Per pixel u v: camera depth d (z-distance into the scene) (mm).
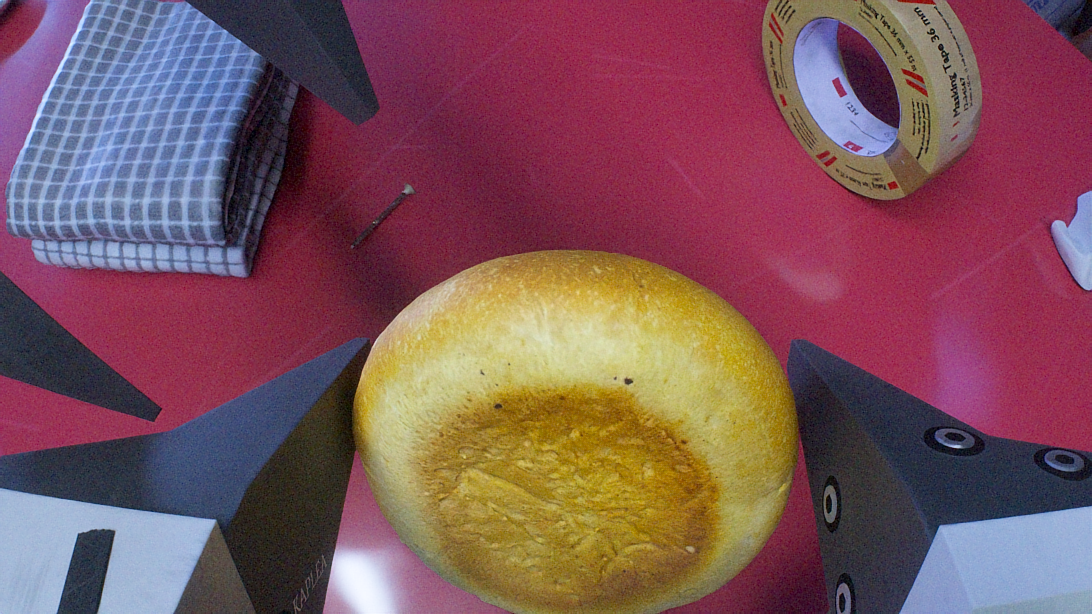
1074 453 80
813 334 386
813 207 419
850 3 337
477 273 107
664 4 493
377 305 402
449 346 104
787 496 116
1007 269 397
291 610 91
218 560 73
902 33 316
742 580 333
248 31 129
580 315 99
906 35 314
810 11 367
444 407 106
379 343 112
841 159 408
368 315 400
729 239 412
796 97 417
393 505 122
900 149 359
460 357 104
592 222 420
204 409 379
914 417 95
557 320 100
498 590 129
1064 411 357
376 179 438
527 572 127
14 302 86
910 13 315
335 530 111
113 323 403
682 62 469
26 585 63
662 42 477
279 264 416
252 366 389
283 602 89
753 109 451
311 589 99
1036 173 426
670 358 99
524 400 103
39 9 534
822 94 415
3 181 455
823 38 402
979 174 427
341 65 128
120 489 80
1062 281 392
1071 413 357
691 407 101
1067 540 64
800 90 412
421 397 107
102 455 86
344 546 347
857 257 404
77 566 65
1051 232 401
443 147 446
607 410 102
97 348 396
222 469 84
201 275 415
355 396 118
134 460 85
